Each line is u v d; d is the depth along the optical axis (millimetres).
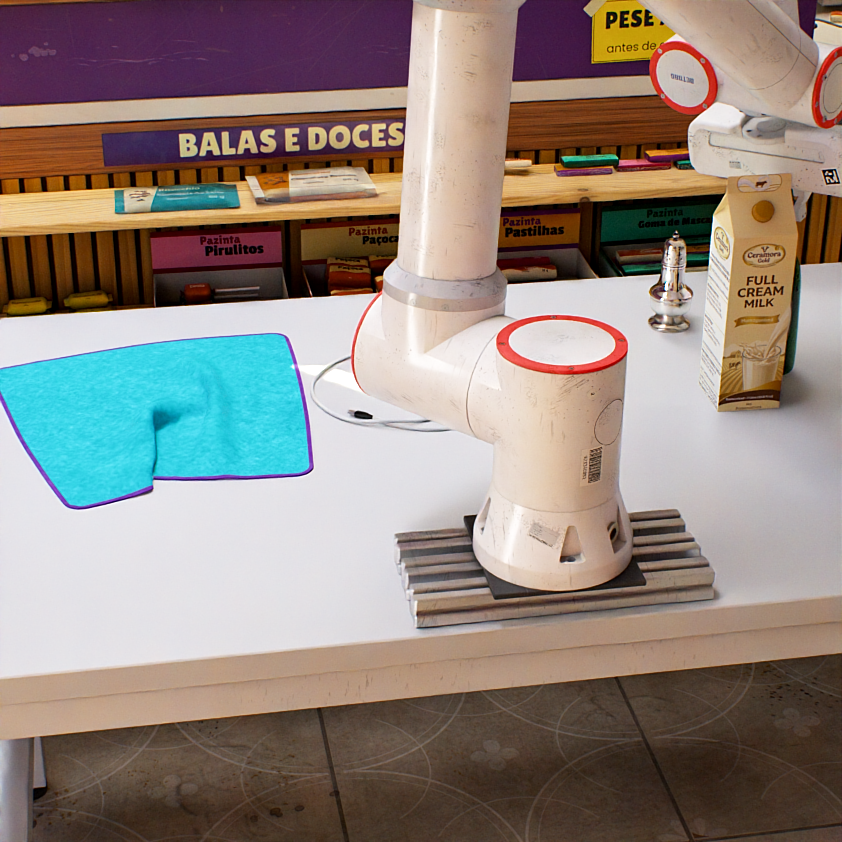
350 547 1728
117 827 2429
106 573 1684
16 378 2046
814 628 1685
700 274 2334
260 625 1609
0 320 2193
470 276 1597
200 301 2382
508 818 2451
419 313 1598
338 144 2381
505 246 2488
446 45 1511
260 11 2280
